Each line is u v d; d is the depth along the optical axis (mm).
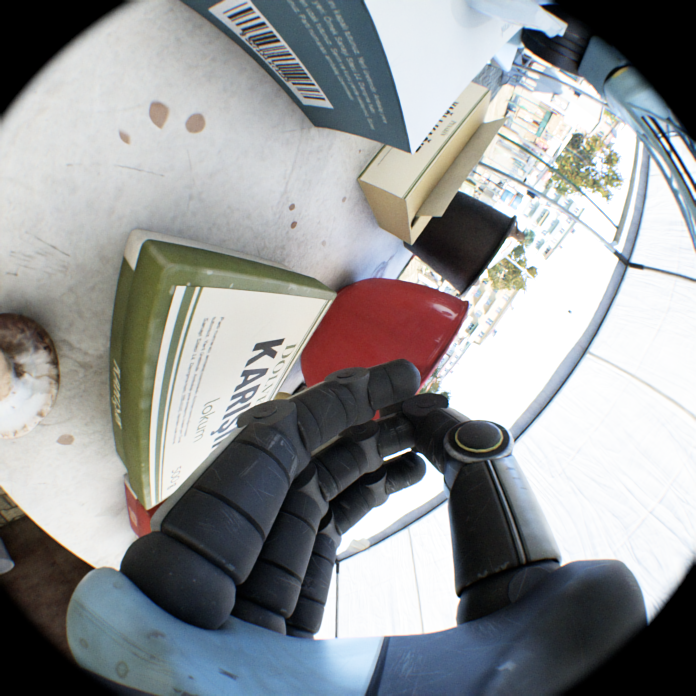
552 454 971
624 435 565
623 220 719
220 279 71
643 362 580
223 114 59
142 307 58
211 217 97
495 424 81
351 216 206
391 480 115
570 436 908
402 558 1450
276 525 61
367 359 226
